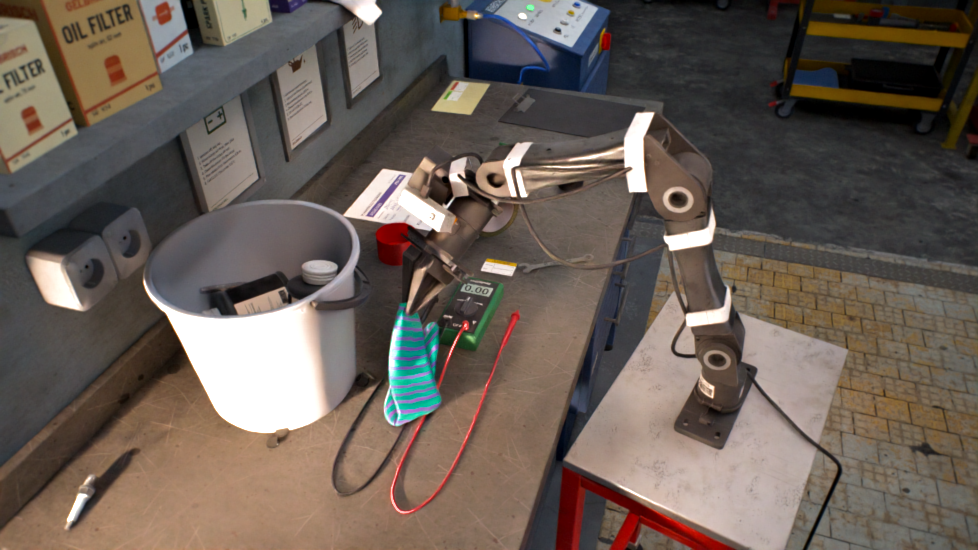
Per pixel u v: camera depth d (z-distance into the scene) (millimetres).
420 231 1449
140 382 1102
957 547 1860
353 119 1642
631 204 1553
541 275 1330
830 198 3236
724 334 1012
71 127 676
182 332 921
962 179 3366
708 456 1030
